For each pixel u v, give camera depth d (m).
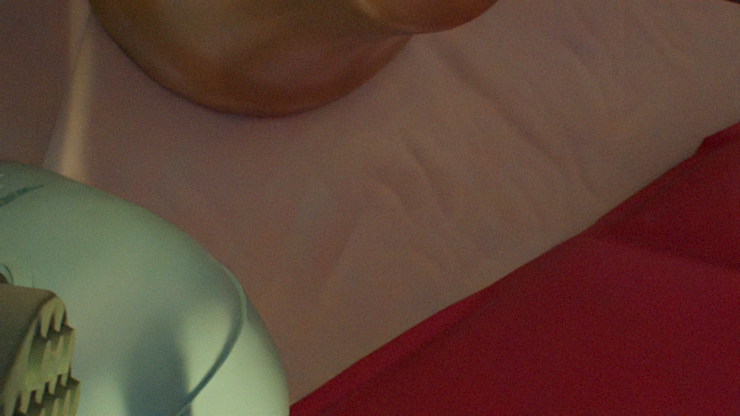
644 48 0.344
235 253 0.294
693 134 0.357
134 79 0.276
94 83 0.272
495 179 0.326
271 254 0.298
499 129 0.325
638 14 0.341
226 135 0.288
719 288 0.295
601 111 0.340
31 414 0.082
